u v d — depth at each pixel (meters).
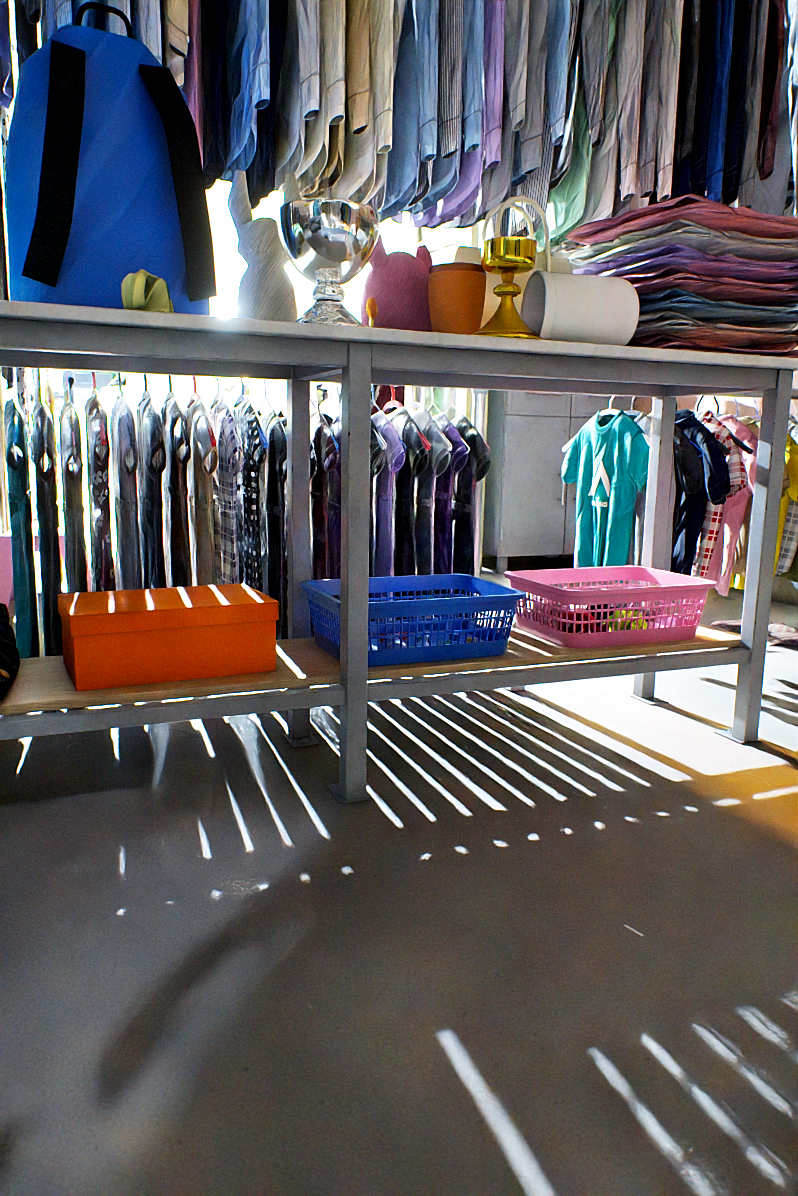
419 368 1.274
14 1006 0.853
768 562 1.597
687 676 2.140
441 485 1.987
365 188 1.788
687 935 0.998
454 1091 0.751
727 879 1.130
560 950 0.963
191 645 1.293
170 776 1.443
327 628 1.464
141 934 0.980
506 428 3.673
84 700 1.203
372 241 1.229
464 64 1.692
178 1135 0.699
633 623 1.624
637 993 0.890
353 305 7.302
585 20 1.796
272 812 1.309
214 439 1.665
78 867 1.131
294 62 1.649
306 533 1.564
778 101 1.964
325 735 1.659
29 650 1.653
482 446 1.919
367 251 1.230
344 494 1.276
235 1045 0.803
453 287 1.396
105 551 1.708
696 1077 0.773
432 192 1.856
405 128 1.757
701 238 1.444
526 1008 0.863
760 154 1.990
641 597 1.564
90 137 1.190
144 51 1.234
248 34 1.536
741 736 1.657
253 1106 0.730
